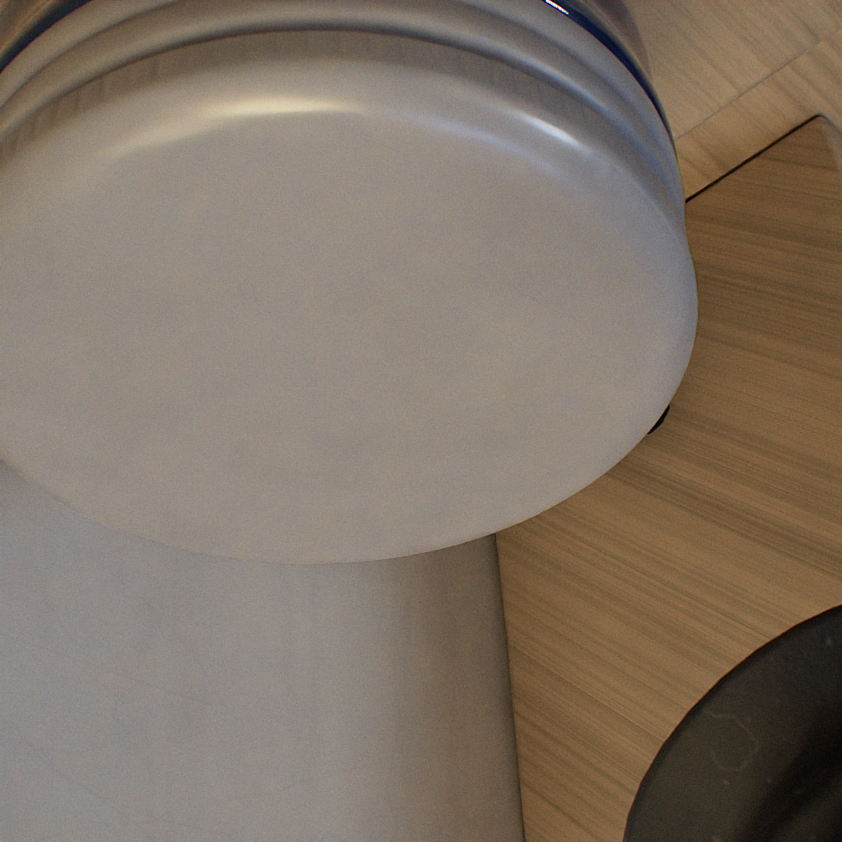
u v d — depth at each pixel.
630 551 0.339
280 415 0.177
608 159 0.147
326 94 0.135
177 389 0.171
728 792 0.061
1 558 0.258
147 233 0.148
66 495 0.190
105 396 0.172
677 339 0.170
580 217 0.150
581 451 0.188
